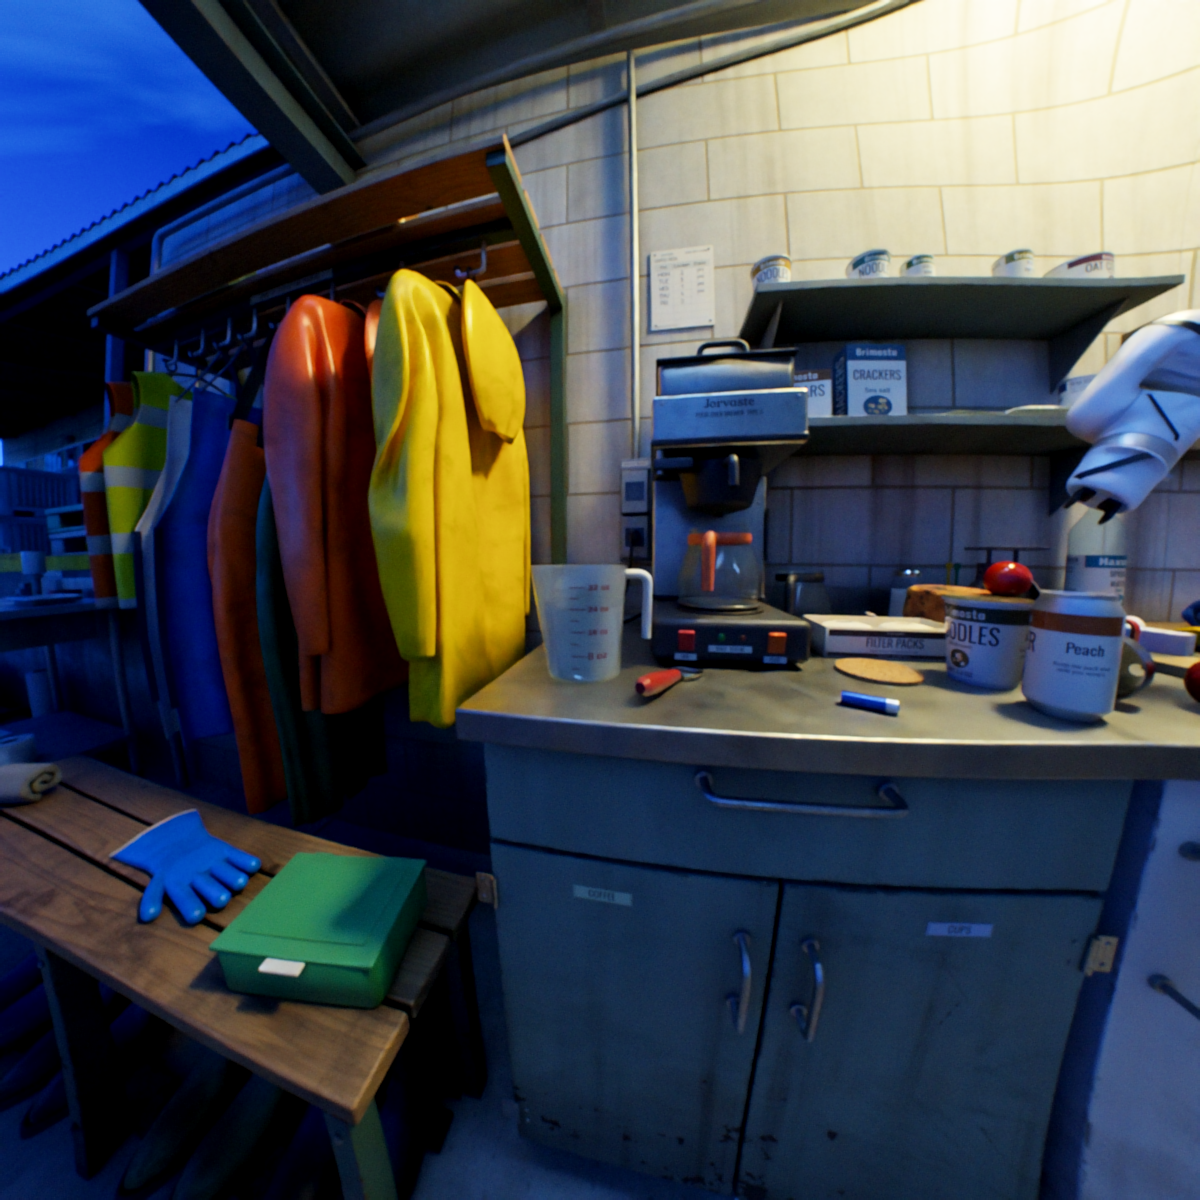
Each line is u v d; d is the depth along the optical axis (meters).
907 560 0.819
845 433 0.676
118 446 0.709
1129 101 0.626
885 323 0.725
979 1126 0.310
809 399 0.703
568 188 0.900
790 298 0.672
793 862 0.331
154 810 0.610
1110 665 0.253
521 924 0.399
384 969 0.357
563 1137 0.425
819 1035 0.339
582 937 0.384
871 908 0.318
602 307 0.912
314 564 0.550
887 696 0.355
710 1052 0.366
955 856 0.299
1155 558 0.695
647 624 0.462
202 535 0.758
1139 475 0.323
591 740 0.317
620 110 0.852
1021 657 0.347
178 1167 0.413
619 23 0.846
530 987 0.406
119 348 3.787
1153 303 0.650
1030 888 0.286
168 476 0.759
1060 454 0.706
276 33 0.733
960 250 0.729
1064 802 0.276
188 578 0.735
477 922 0.890
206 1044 0.299
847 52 0.725
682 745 0.301
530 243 0.694
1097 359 0.688
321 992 0.336
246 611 0.744
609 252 0.895
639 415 0.917
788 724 0.303
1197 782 0.256
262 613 0.667
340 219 0.625
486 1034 0.638
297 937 0.353
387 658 0.746
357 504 0.690
